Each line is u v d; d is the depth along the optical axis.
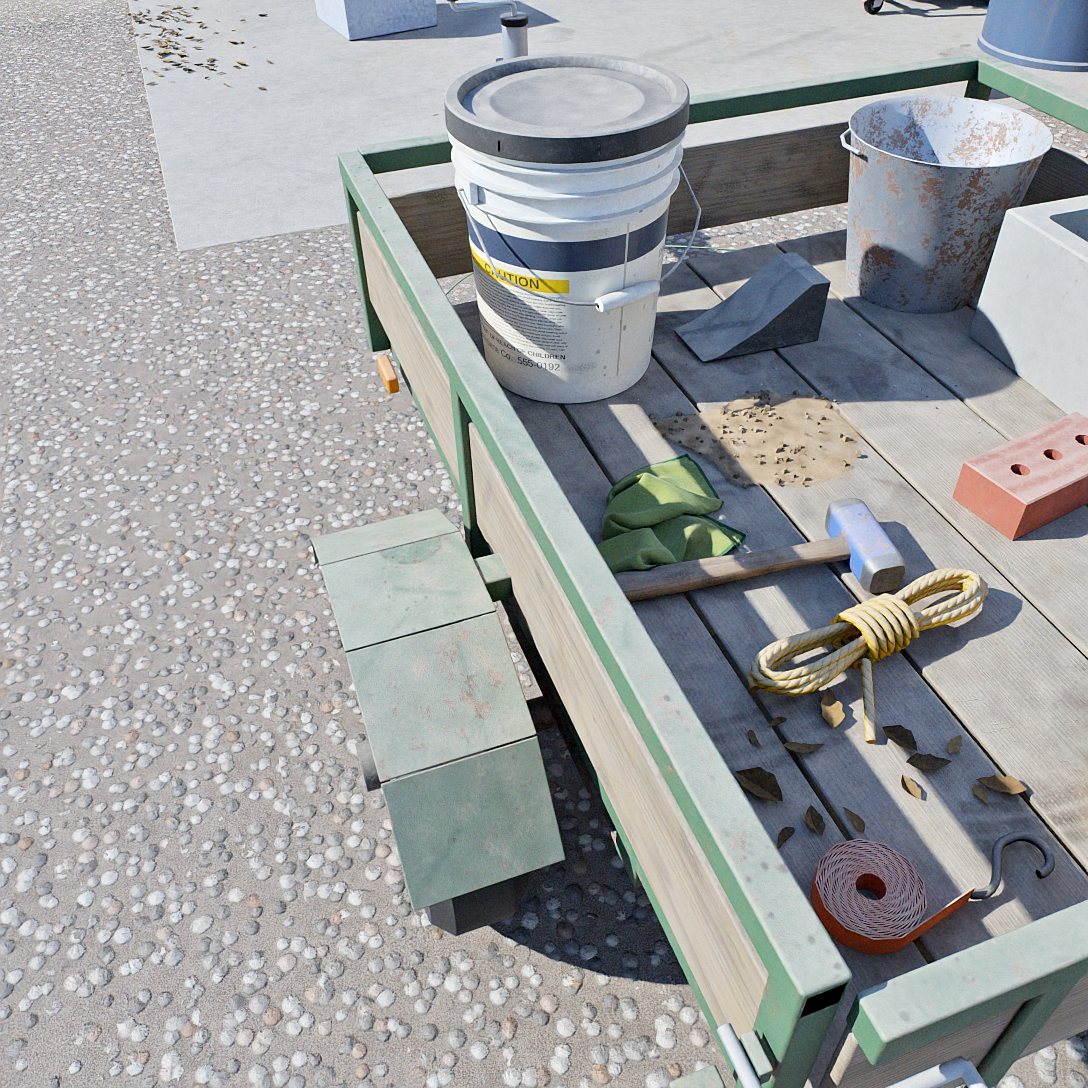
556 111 1.172
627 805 0.796
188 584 1.706
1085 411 1.282
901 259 1.459
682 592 1.108
